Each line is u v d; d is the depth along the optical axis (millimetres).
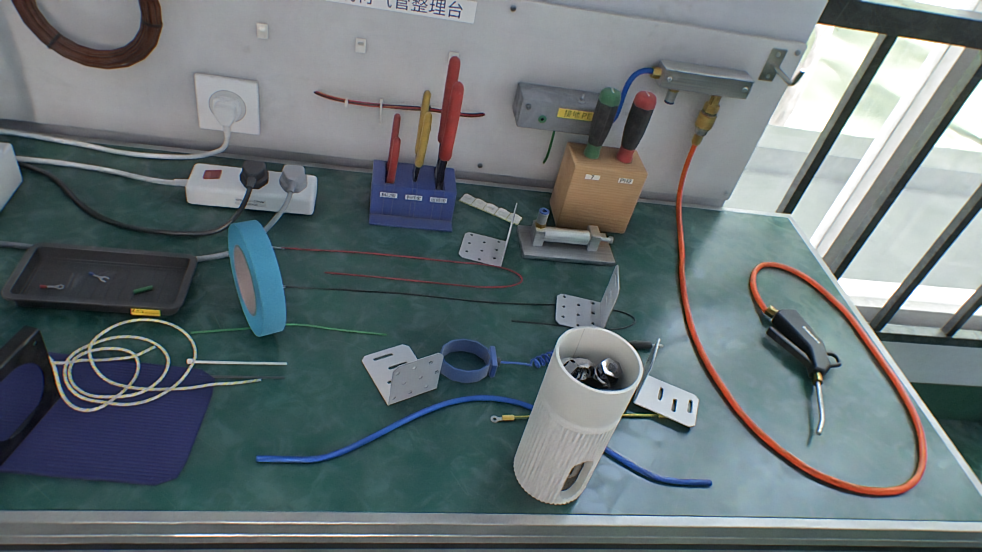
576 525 683
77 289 780
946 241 1457
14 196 880
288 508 639
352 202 1006
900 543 778
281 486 654
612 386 657
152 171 971
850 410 879
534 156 1100
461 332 851
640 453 764
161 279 816
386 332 827
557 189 1062
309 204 946
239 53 944
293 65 962
